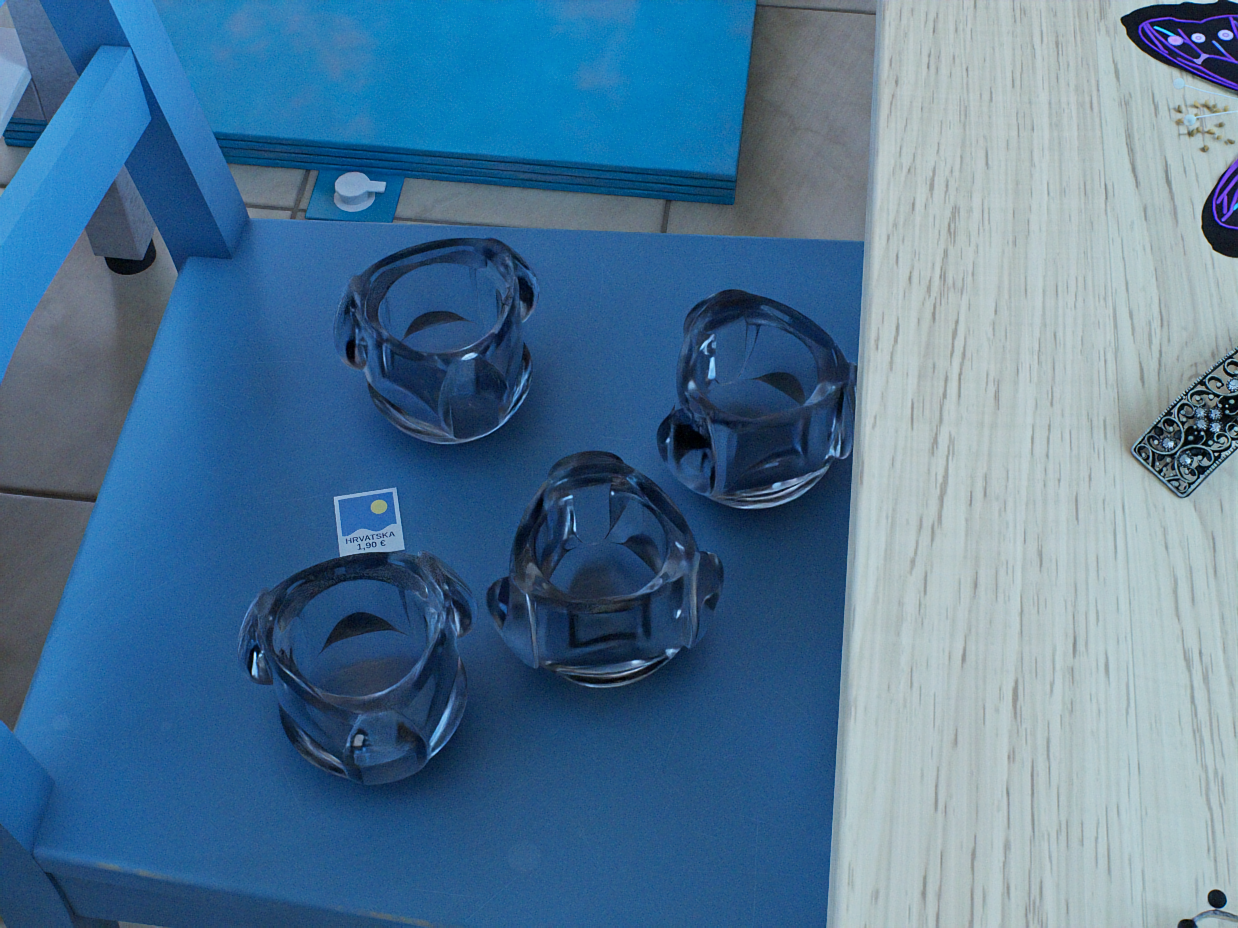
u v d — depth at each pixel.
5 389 1.468
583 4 1.697
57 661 0.787
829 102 1.671
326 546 0.823
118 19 0.806
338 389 0.878
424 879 0.724
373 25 1.680
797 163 1.623
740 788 0.748
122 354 1.490
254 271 0.926
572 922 0.713
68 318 1.514
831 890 0.429
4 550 1.372
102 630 0.797
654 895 0.719
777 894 0.719
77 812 0.743
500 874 0.725
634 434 0.860
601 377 0.881
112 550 0.822
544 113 1.606
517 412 0.869
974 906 0.412
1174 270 0.531
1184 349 0.513
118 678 0.782
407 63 1.647
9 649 1.319
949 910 0.411
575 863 0.728
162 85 0.850
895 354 0.512
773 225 1.576
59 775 0.754
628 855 0.730
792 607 0.801
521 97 1.619
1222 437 0.487
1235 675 0.448
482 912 0.716
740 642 0.790
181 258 0.936
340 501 0.837
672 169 1.563
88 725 0.768
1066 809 0.427
